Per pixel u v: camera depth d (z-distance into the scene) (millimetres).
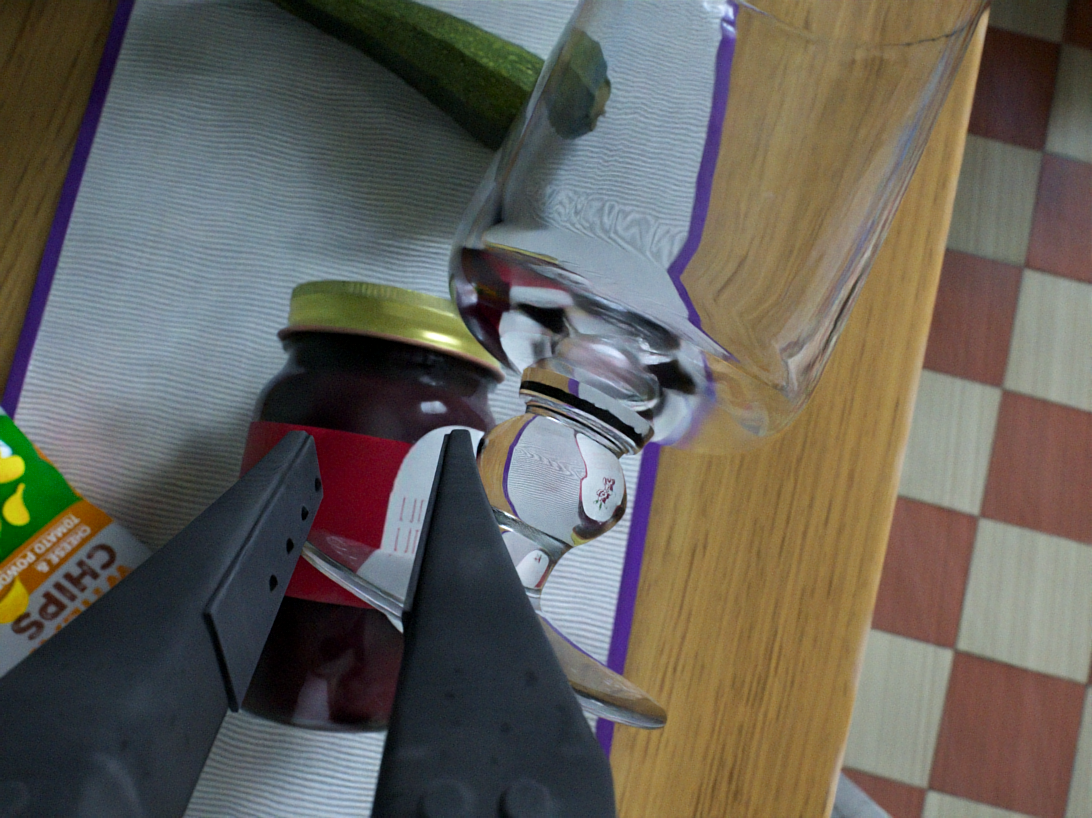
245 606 108
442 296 304
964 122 316
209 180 312
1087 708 1116
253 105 317
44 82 323
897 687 1124
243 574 107
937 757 1109
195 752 94
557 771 74
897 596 1143
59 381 301
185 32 322
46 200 315
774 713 283
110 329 304
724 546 292
